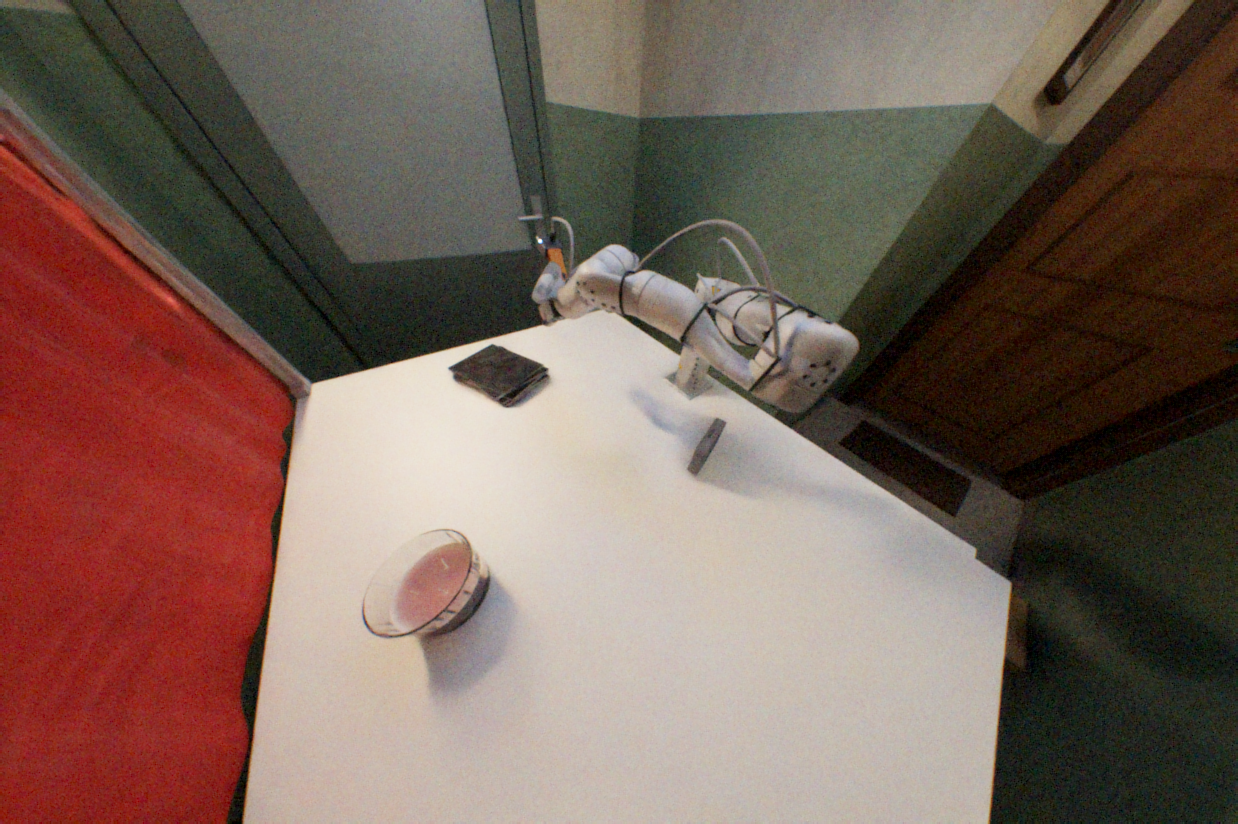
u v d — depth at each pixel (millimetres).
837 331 262
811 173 839
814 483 634
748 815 308
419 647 386
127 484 337
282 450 590
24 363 300
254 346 637
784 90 822
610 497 571
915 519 590
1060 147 1103
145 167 692
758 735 350
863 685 392
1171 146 1019
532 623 413
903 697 387
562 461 628
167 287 532
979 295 1477
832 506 594
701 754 336
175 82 642
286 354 902
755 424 765
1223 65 918
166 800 251
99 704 249
